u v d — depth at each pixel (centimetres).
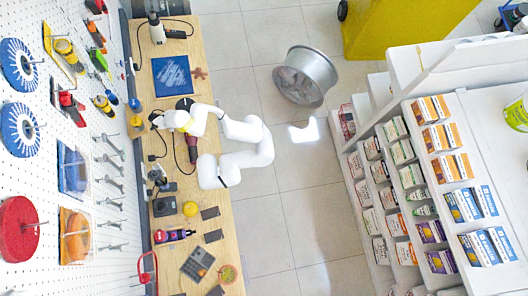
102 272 112.4
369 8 279.3
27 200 71.3
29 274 72.0
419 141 184.8
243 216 279.9
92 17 150.3
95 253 108.1
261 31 336.6
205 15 334.8
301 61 277.3
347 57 332.0
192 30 224.1
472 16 370.5
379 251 257.0
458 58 161.9
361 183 268.0
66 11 119.3
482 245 161.1
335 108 319.9
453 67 170.6
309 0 354.4
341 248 280.9
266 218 281.4
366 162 252.7
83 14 138.1
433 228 189.9
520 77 202.1
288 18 344.8
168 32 213.1
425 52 207.4
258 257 271.4
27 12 90.6
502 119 194.5
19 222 67.5
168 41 219.6
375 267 265.6
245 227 277.4
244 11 341.4
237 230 275.9
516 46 163.1
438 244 204.1
